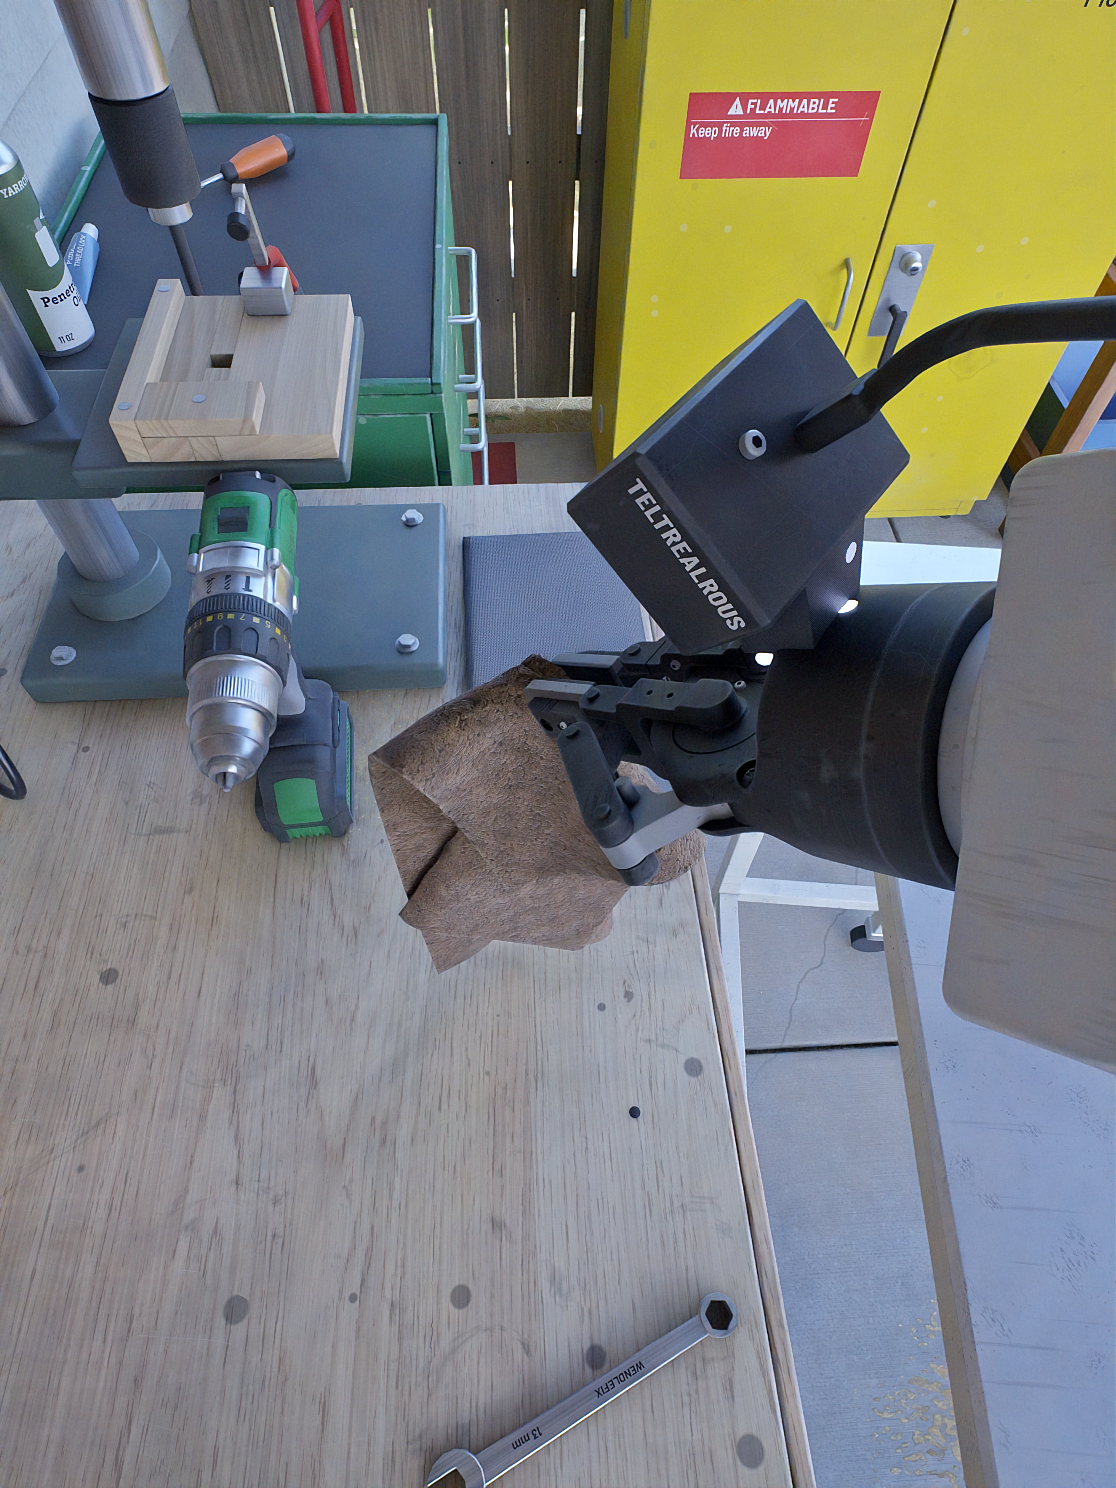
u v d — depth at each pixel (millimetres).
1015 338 151
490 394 2382
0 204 780
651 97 1370
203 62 1753
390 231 1052
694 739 252
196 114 1197
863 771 198
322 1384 469
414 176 1131
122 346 624
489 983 591
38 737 695
